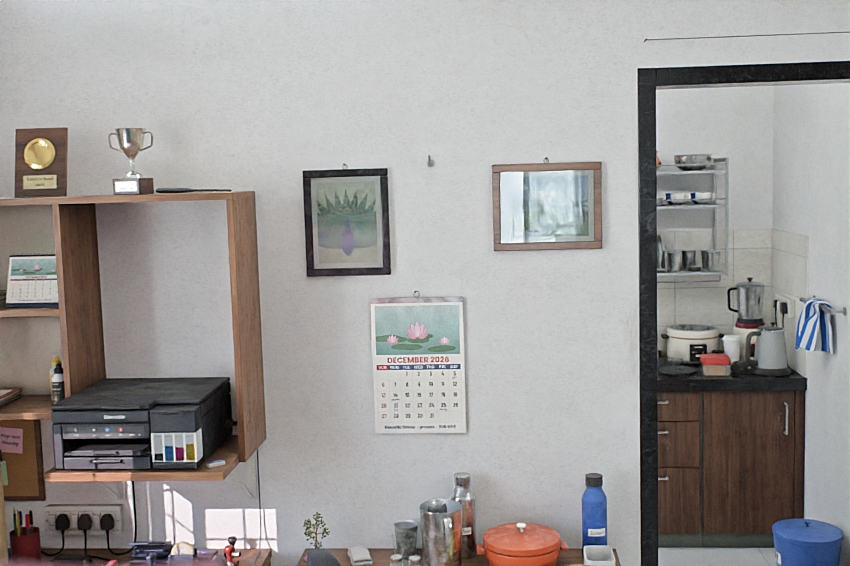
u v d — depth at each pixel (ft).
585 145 8.849
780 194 16.154
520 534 8.733
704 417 15.181
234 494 9.439
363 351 9.198
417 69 8.889
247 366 8.704
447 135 8.931
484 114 8.887
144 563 9.142
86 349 8.967
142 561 9.141
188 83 9.057
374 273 9.060
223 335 9.282
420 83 8.900
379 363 9.162
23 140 8.790
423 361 9.129
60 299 8.545
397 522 9.208
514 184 8.909
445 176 8.971
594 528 8.877
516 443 9.182
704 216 16.723
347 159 9.021
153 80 9.078
